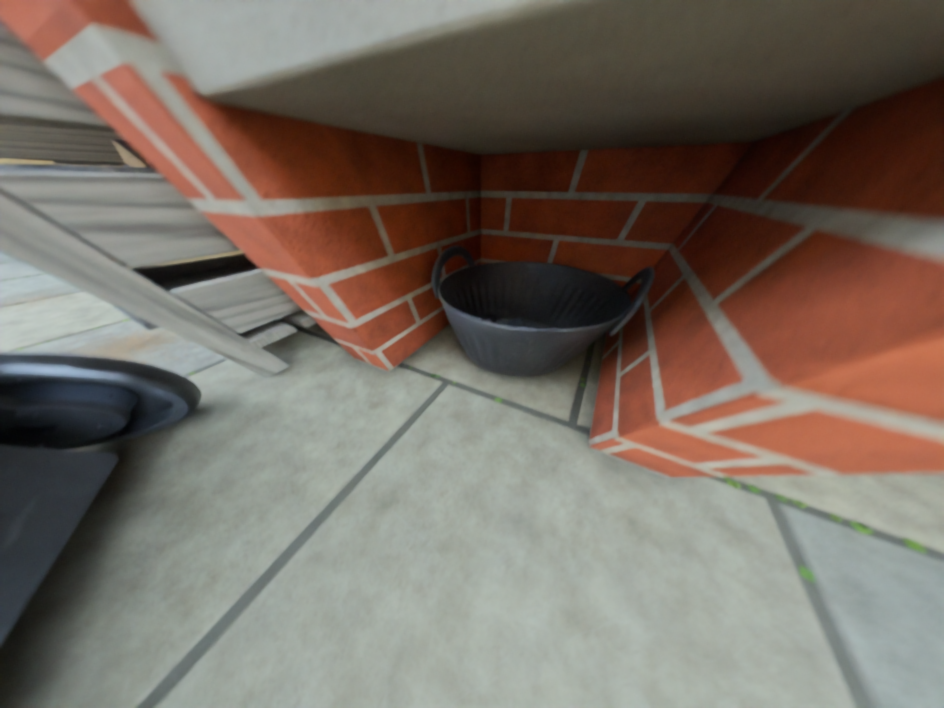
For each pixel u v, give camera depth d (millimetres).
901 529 208
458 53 74
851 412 93
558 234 382
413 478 243
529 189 345
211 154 128
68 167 217
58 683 143
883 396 82
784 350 101
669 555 193
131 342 450
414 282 332
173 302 244
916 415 83
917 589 177
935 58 77
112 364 221
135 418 286
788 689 142
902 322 70
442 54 75
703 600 172
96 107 130
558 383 360
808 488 236
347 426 295
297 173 164
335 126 171
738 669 148
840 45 70
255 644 155
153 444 274
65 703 138
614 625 162
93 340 455
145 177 200
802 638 158
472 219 395
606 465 254
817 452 120
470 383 359
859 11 56
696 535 204
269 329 351
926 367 70
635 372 241
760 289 131
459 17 62
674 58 77
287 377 370
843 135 127
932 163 82
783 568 186
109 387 238
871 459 109
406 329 366
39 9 94
